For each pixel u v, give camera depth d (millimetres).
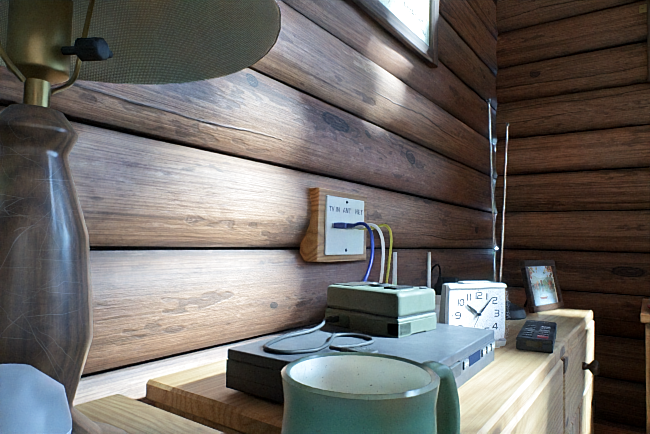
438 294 1228
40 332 282
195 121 657
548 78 1809
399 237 1201
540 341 738
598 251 1720
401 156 1204
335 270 947
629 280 1625
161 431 405
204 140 687
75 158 520
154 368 622
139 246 624
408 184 1258
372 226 897
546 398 649
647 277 1595
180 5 455
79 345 304
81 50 307
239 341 774
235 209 715
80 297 307
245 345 530
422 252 1355
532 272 1205
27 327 277
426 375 246
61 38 315
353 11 1015
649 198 1613
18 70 301
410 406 207
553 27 1821
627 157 1652
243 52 425
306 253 874
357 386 276
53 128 302
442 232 1439
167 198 616
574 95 1771
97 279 542
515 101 1915
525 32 1882
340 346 521
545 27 1840
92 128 559
